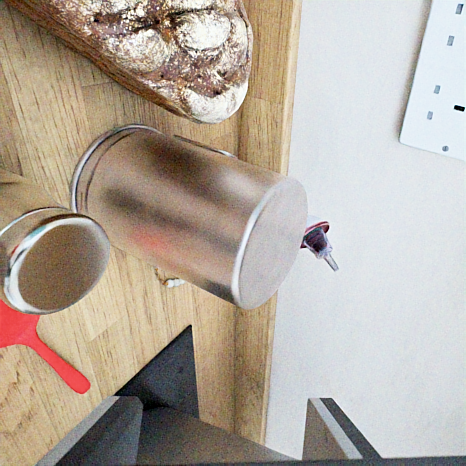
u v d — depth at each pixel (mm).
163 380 434
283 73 361
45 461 63
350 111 368
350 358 519
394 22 317
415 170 363
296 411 636
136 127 288
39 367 283
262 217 223
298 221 279
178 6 177
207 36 186
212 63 207
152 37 163
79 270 179
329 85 366
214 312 501
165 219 233
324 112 380
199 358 504
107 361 346
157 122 310
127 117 282
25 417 286
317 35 351
